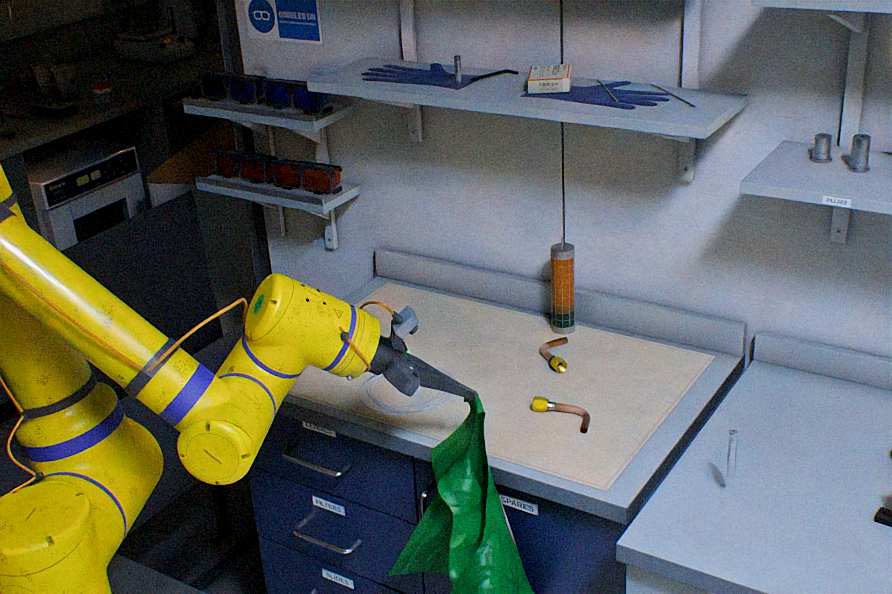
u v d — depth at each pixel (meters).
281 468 2.071
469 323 2.155
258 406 1.482
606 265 2.080
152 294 2.454
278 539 2.166
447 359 2.033
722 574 1.465
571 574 1.764
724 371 1.932
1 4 4.040
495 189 2.151
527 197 2.118
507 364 2.001
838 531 1.528
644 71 1.883
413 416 1.864
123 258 2.372
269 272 2.633
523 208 2.133
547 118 1.785
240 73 2.429
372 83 1.991
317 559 2.124
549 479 1.680
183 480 2.590
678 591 1.550
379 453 1.902
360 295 2.303
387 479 1.918
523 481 1.697
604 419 1.818
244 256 3.481
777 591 1.429
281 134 2.406
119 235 2.355
